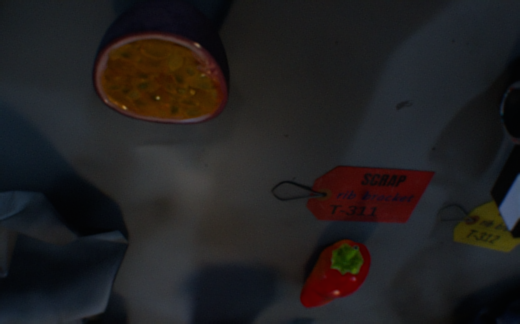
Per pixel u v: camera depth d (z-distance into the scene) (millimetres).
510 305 386
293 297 378
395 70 220
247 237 313
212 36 166
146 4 164
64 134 241
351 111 238
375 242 325
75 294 283
